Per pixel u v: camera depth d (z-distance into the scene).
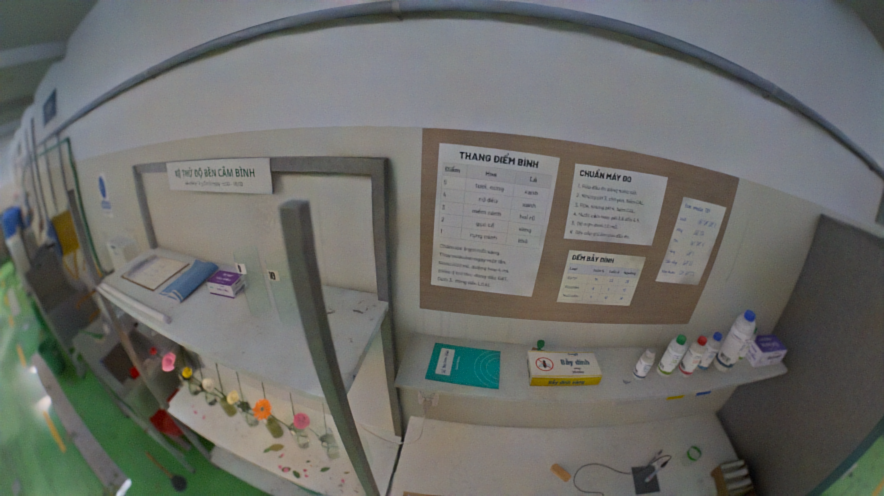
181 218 0.955
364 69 0.688
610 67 0.613
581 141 0.695
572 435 1.076
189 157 0.842
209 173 0.807
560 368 0.791
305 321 0.463
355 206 0.835
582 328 0.904
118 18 0.604
